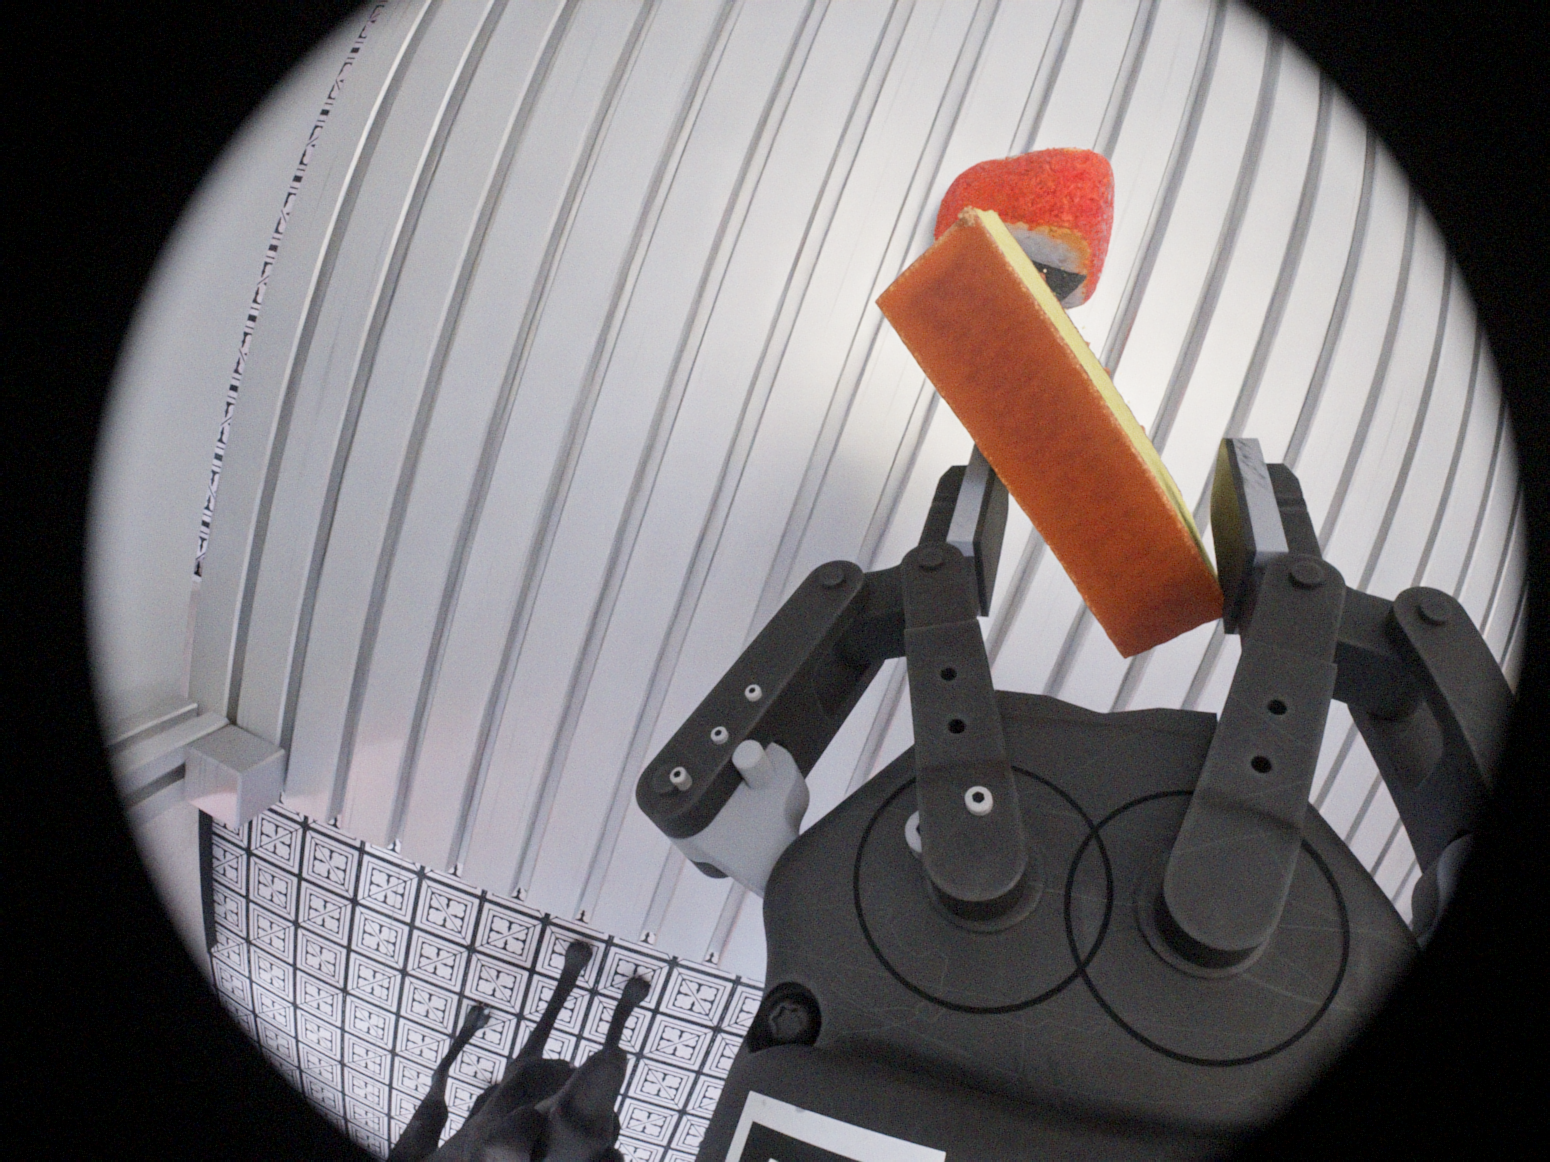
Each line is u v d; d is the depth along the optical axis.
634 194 0.281
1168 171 0.292
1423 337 0.294
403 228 0.283
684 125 0.287
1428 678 0.075
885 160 0.280
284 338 0.286
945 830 0.073
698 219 0.283
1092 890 0.071
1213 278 0.298
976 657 0.093
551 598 0.308
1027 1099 0.056
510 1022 1.382
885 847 0.082
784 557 0.319
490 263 0.284
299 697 0.314
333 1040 1.399
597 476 0.300
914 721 0.088
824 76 0.273
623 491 0.301
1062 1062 0.059
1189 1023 0.058
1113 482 0.116
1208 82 0.275
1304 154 0.279
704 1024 1.385
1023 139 0.290
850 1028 0.067
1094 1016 0.061
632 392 0.294
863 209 0.283
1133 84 0.275
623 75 0.282
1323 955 0.058
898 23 0.280
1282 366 0.296
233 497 0.298
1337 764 0.335
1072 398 0.112
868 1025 0.067
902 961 0.071
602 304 0.288
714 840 0.096
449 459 0.297
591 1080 0.817
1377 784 0.337
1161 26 0.269
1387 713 0.089
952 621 0.105
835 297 0.289
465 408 0.294
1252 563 0.101
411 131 0.273
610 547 0.305
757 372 0.295
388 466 0.297
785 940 0.077
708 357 0.292
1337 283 0.290
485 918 1.337
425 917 1.336
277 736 0.318
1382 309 0.291
